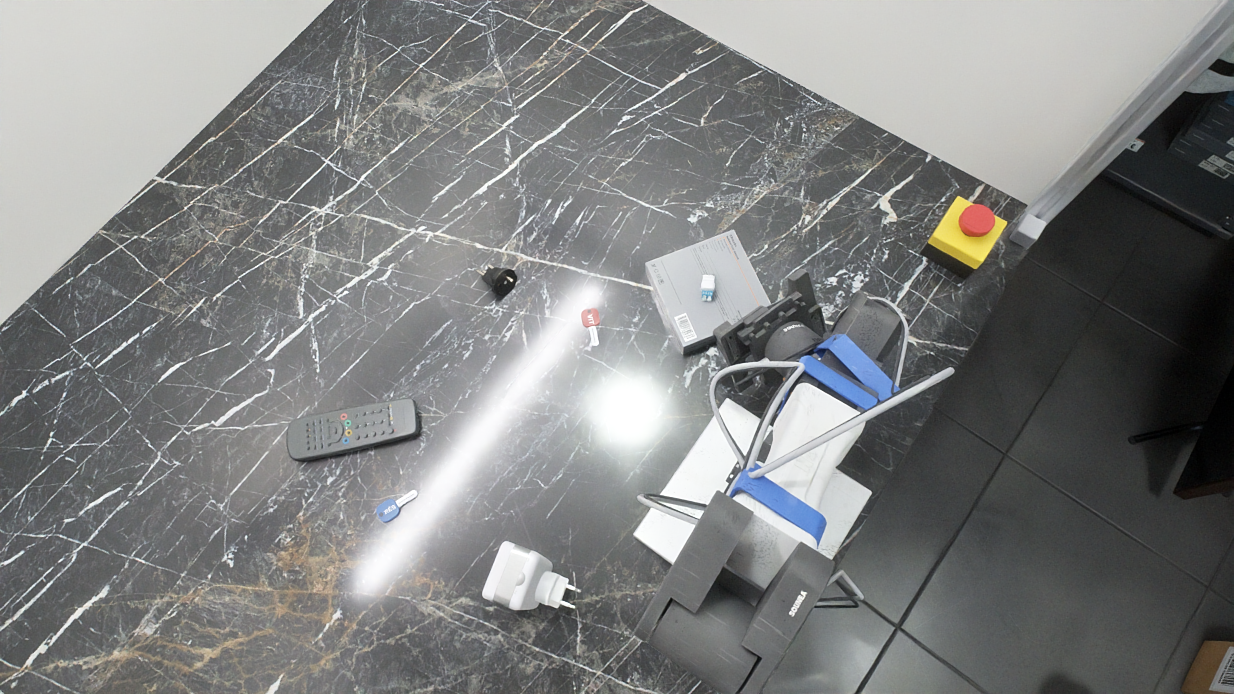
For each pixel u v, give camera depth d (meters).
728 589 0.535
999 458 1.648
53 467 0.938
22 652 0.869
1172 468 1.629
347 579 0.882
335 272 1.012
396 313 0.990
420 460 0.925
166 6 0.952
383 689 0.842
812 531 0.511
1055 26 0.782
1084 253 1.798
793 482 0.544
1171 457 1.637
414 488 0.914
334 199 1.049
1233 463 1.407
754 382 0.942
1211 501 1.604
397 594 0.874
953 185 1.022
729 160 1.047
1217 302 1.747
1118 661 1.511
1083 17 0.757
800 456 0.570
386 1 1.159
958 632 1.537
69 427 0.954
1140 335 1.728
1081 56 0.791
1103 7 0.737
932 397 0.928
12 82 0.855
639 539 0.869
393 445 0.932
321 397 0.956
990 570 1.574
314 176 1.062
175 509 0.916
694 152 1.054
